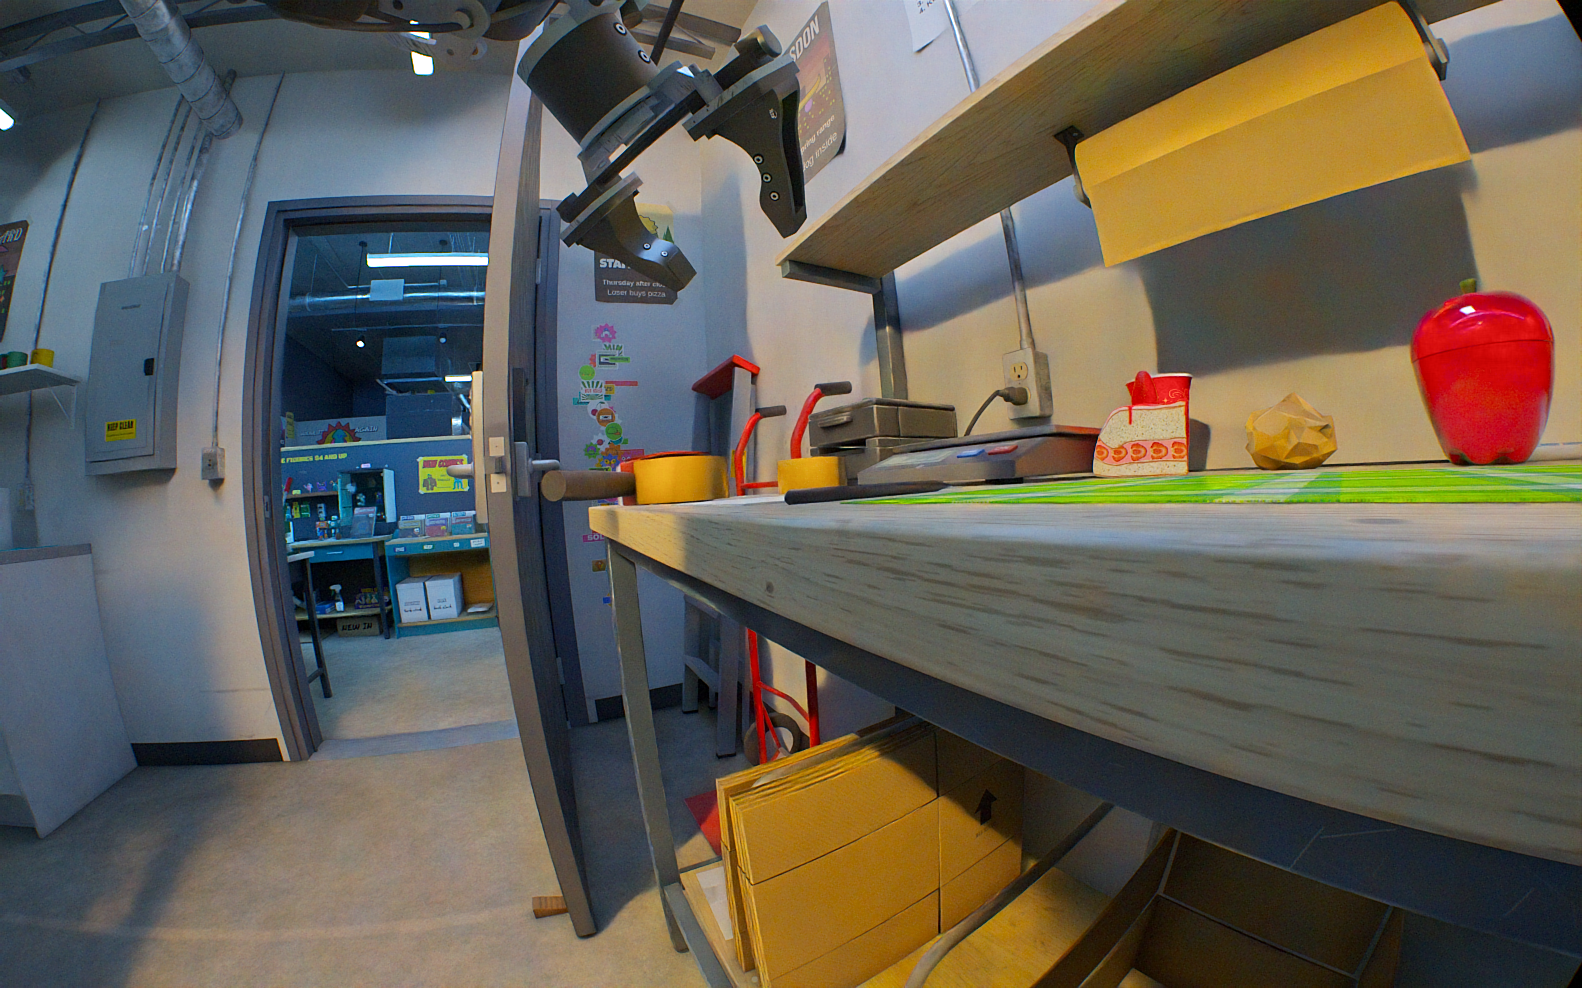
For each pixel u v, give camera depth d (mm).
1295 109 215
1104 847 591
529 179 946
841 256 841
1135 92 361
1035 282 681
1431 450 247
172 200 912
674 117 188
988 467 410
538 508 1648
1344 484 93
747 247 1605
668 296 1947
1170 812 69
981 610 86
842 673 174
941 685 129
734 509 246
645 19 1411
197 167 917
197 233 996
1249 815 55
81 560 769
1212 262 437
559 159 1698
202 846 668
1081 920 511
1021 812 647
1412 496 51
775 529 160
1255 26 222
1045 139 474
